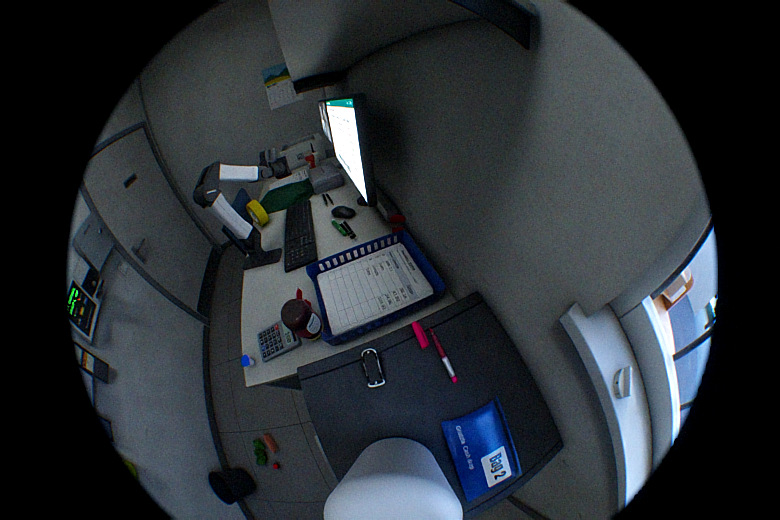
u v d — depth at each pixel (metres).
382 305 0.504
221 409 0.831
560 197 0.156
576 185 0.127
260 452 0.661
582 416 0.151
